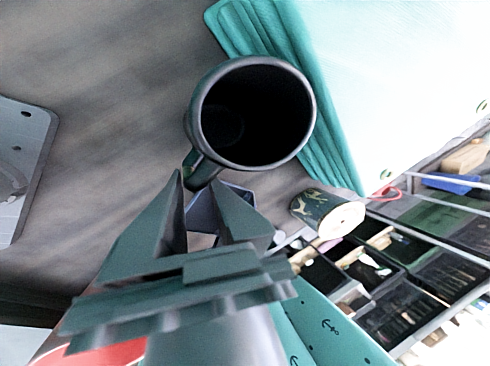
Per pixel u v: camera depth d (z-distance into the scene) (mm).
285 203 270
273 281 53
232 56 145
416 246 1445
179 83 148
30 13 105
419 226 1338
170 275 65
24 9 104
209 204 210
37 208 154
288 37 97
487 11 124
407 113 145
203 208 209
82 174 154
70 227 172
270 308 265
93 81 129
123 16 119
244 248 58
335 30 92
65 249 181
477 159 1213
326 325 233
